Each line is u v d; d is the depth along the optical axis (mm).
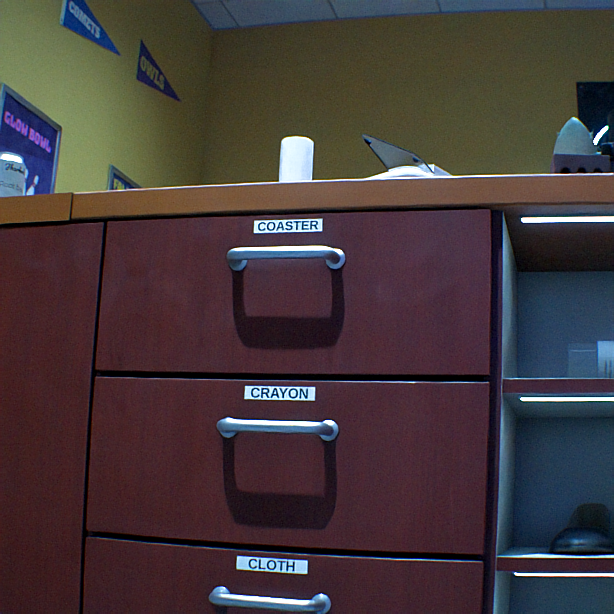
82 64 4331
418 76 5557
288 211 1287
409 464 1185
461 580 1142
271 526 1212
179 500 1248
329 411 1222
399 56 5610
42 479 1302
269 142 5705
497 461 1178
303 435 1224
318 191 1278
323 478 1208
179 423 1268
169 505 1250
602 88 5259
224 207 1307
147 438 1275
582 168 1276
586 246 1378
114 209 1348
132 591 1240
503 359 1218
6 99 3706
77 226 1361
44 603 1267
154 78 5106
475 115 5428
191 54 5615
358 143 5567
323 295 1253
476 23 5533
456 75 5501
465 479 1165
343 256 1253
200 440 1256
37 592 1273
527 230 1317
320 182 1280
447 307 1210
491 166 5350
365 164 5533
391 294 1231
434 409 1190
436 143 5453
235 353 1267
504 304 1238
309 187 1282
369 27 5693
